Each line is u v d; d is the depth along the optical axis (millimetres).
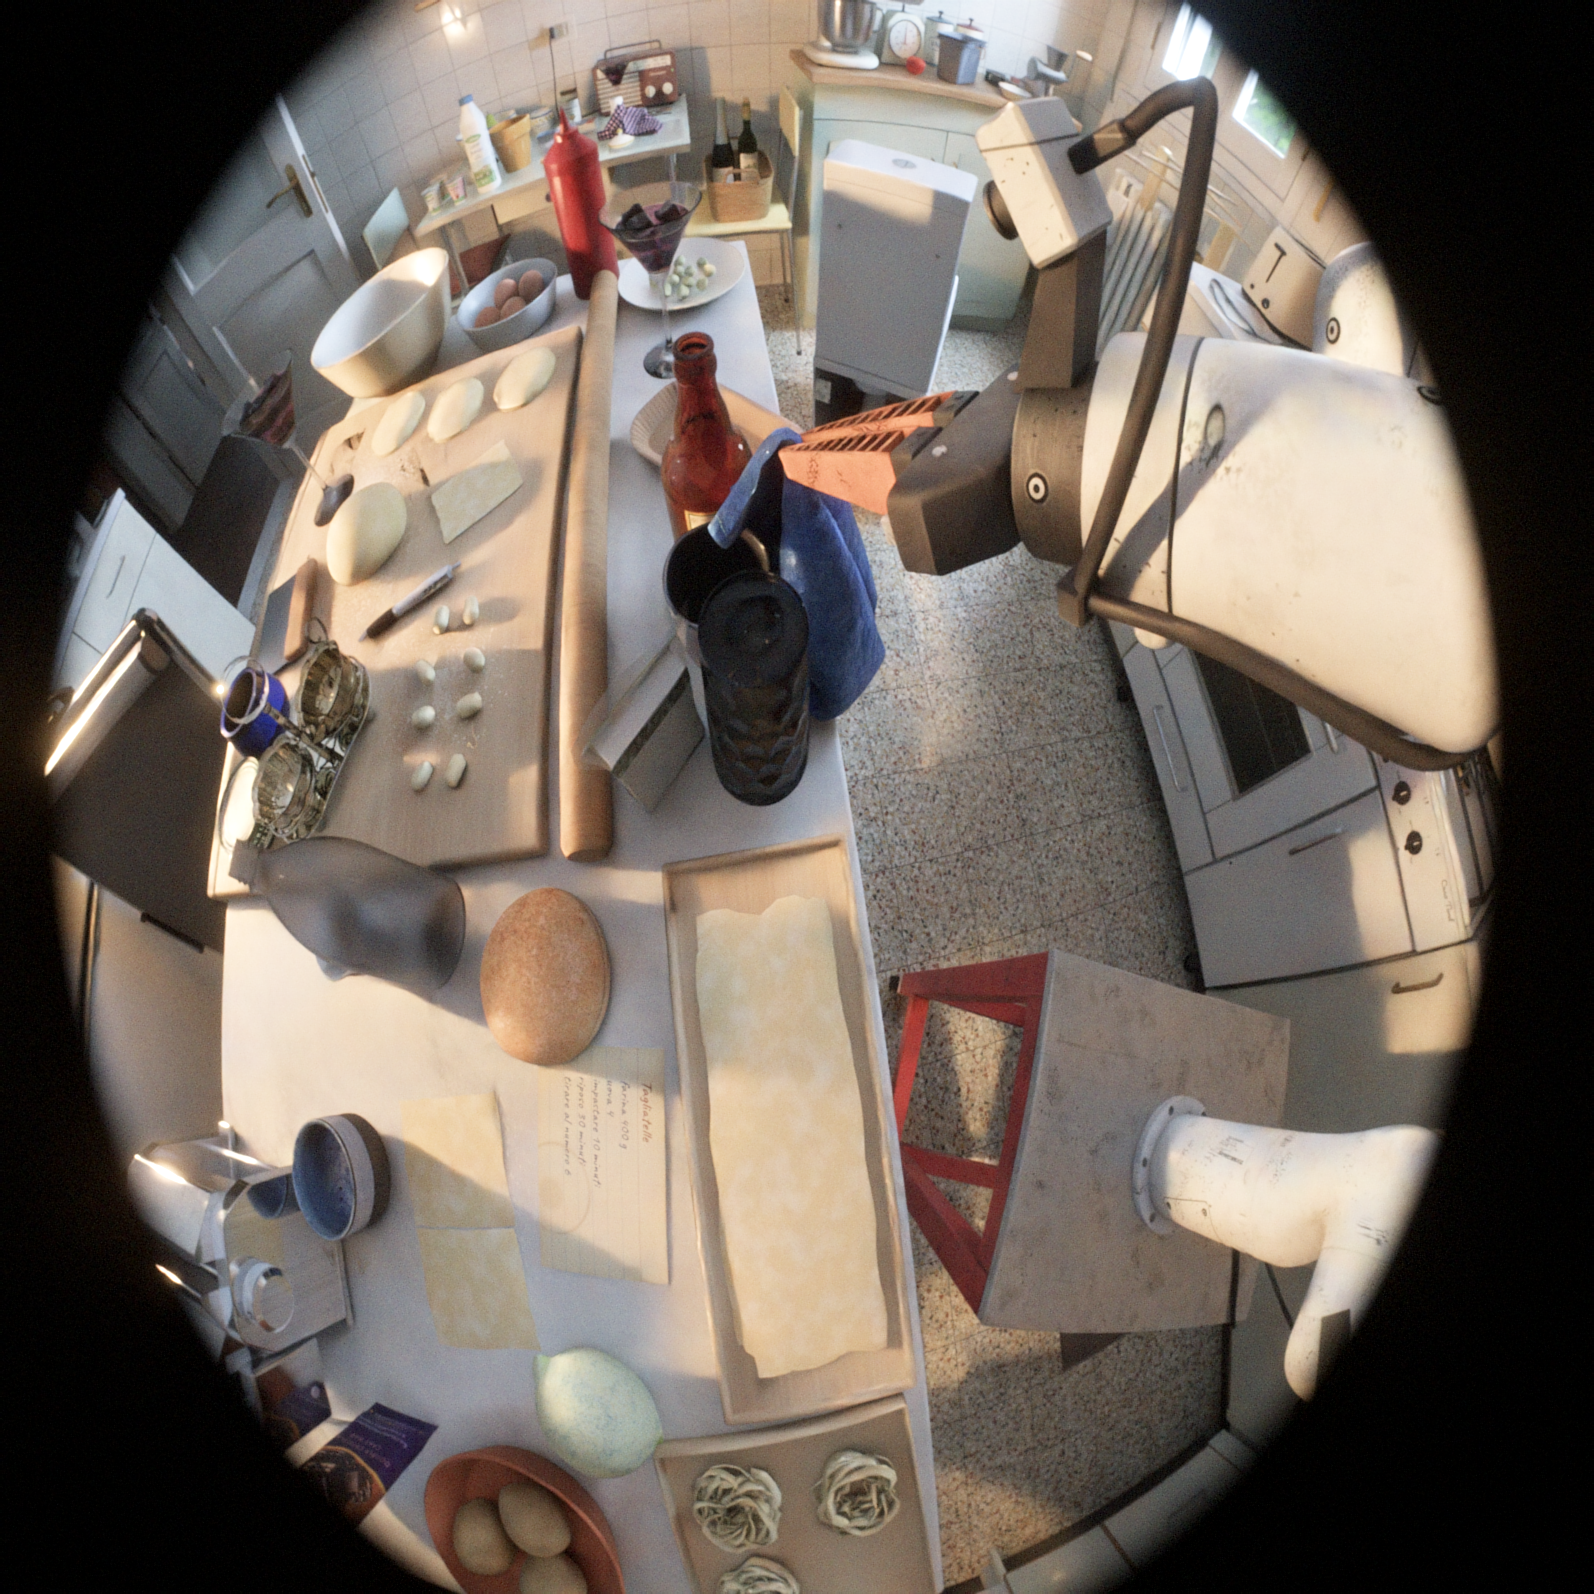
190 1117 630
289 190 803
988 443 150
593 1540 216
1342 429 60
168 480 1599
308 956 354
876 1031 353
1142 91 941
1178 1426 725
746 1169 314
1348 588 67
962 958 1166
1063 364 120
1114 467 95
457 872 383
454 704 406
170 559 845
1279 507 76
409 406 524
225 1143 276
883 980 1153
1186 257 63
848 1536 226
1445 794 382
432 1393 250
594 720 383
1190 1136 348
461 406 515
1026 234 98
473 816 376
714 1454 252
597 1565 207
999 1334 890
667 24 1034
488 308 567
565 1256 299
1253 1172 256
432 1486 195
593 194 503
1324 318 85
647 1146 326
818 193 1380
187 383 1585
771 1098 328
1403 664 59
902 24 997
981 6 988
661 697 323
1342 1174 176
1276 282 634
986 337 1900
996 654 1409
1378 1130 165
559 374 538
